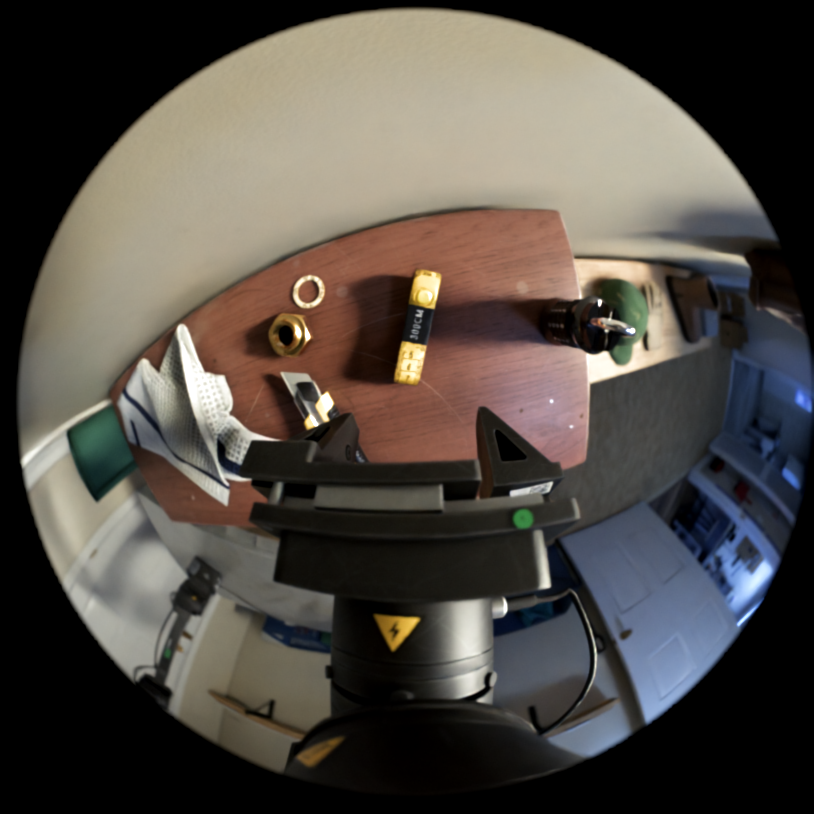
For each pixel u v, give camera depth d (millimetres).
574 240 353
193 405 180
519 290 202
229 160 51
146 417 222
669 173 51
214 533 402
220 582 466
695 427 1239
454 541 61
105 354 129
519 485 94
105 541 374
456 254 192
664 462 1317
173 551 449
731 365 1052
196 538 405
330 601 467
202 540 405
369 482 72
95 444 171
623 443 1212
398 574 56
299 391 214
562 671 605
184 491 272
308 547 61
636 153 53
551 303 199
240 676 635
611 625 660
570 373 229
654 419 1172
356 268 193
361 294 201
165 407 203
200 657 510
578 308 154
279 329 195
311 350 215
